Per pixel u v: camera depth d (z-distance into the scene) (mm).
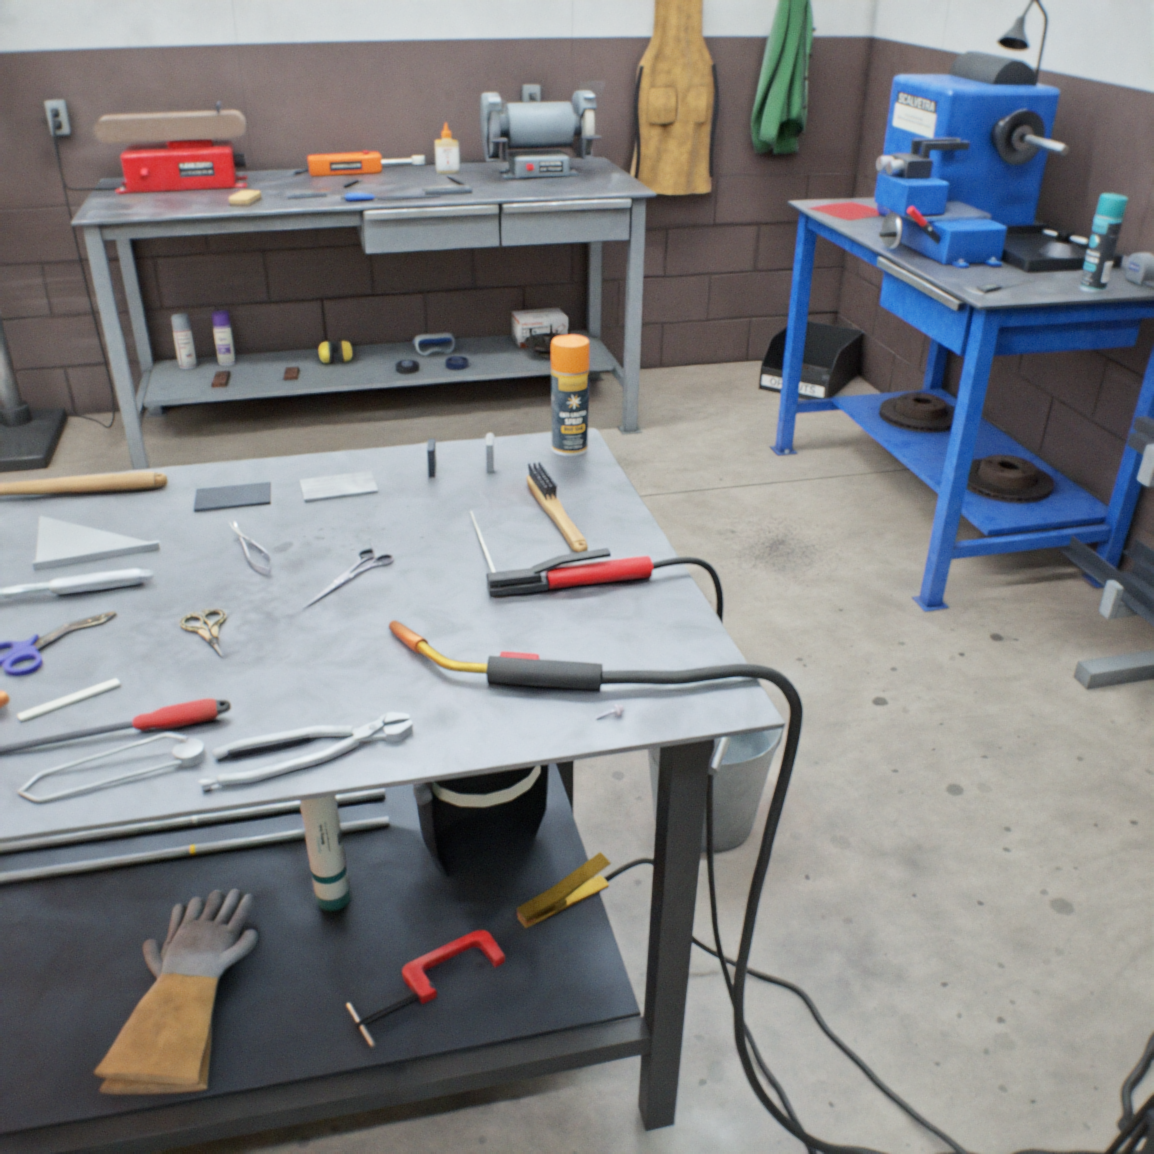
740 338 4877
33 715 1291
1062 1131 1781
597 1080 1864
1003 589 3266
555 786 2135
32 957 1763
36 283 4078
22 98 3765
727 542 3500
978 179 3186
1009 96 3080
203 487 1823
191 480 1846
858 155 4569
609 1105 1824
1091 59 3154
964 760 2593
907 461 3544
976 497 3321
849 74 4400
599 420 4346
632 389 4155
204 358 4322
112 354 3640
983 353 2781
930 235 2984
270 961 1766
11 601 1514
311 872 1834
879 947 2114
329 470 1883
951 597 3225
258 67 3895
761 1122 1798
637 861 1936
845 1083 1861
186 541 1664
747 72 4304
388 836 2014
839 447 4144
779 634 3050
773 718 1305
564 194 3729
